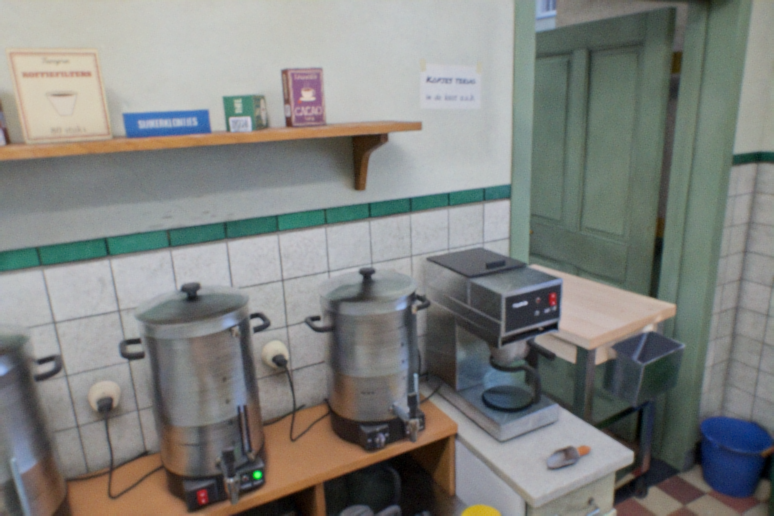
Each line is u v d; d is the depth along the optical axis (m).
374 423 1.376
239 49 1.303
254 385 1.253
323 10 1.373
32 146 0.990
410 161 1.586
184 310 1.133
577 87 2.820
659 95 2.408
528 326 1.396
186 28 1.241
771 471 2.559
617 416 2.253
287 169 1.423
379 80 1.485
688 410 2.573
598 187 2.808
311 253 1.507
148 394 1.388
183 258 1.352
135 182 1.264
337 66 1.422
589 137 2.821
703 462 2.579
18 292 1.205
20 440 1.030
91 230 1.244
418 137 1.580
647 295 2.670
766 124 2.334
